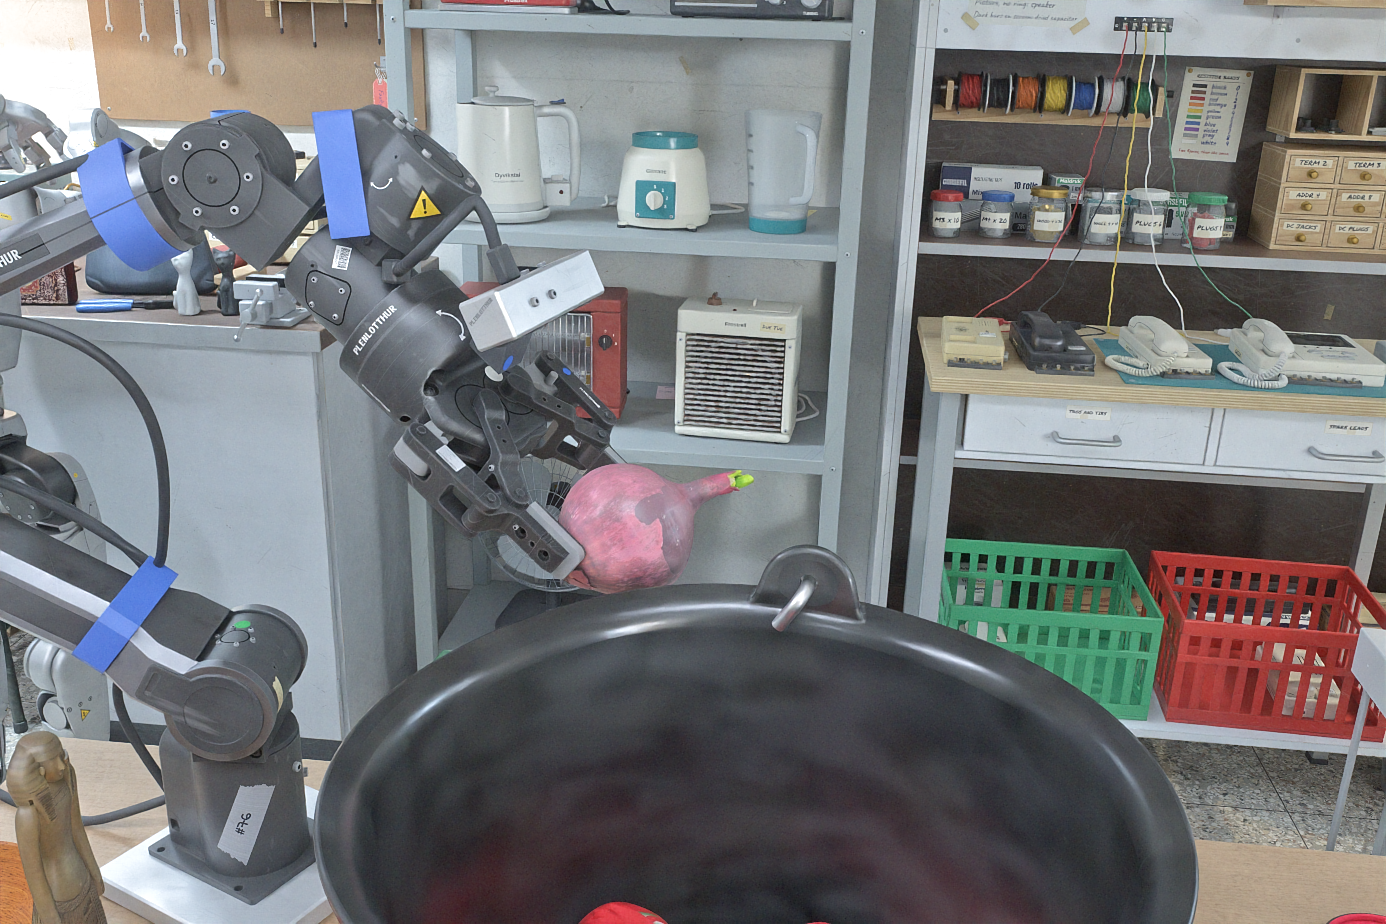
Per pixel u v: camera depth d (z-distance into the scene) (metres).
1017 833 0.546
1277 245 2.412
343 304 0.666
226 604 2.338
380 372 0.658
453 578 3.032
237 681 0.731
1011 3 2.239
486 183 2.302
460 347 0.657
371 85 2.652
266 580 2.311
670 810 0.622
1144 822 0.462
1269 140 2.487
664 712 0.612
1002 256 2.387
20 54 2.731
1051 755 0.528
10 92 2.762
